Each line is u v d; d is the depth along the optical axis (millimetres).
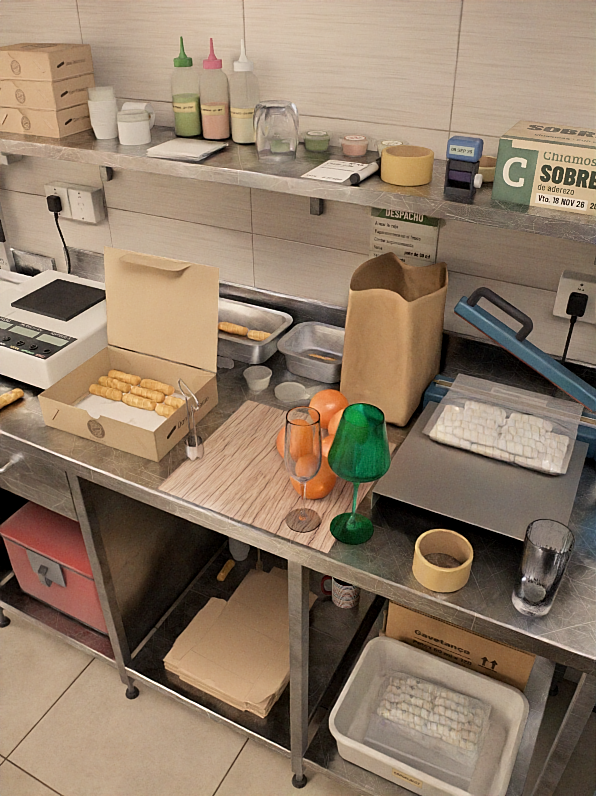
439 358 1476
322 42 1317
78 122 1533
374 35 1265
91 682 1882
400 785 1491
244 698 1635
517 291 1388
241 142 1424
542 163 1050
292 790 1634
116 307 1453
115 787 1637
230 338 1538
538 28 1132
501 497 1128
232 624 1817
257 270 1671
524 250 1339
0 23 1656
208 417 1396
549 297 1362
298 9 1305
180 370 1439
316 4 1284
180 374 1445
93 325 1531
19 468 1487
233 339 1534
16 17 1624
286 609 1858
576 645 935
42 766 1678
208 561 2105
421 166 1160
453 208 1108
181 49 1405
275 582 1937
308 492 1152
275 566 2045
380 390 1365
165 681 1721
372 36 1267
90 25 1540
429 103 1282
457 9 1176
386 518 1151
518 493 1135
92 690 1861
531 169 1062
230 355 1579
